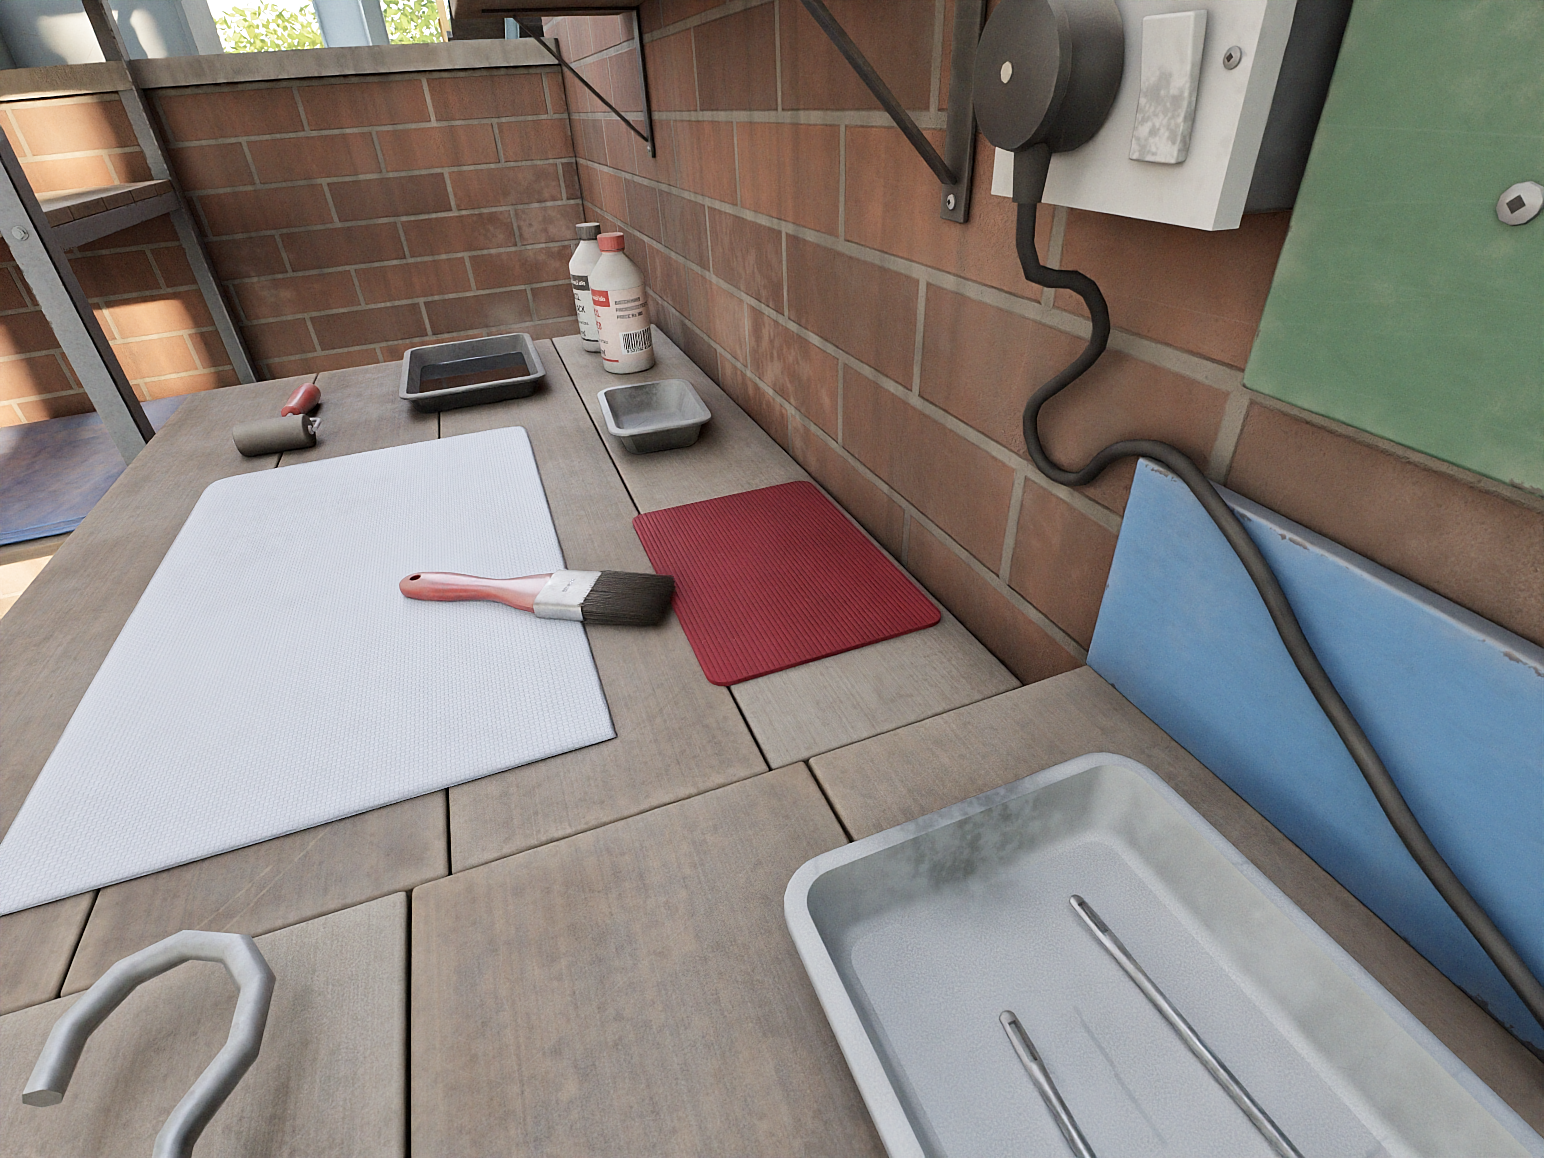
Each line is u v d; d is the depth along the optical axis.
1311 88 0.215
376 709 0.462
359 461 0.794
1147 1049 0.230
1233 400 0.286
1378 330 0.203
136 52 1.596
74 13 1.524
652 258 1.150
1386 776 0.242
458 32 7.382
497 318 1.719
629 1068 0.233
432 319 1.668
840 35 0.341
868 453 0.602
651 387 0.871
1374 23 0.184
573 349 1.127
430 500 0.707
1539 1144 0.178
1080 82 0.237
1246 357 0.276
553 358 1.091
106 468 1.240
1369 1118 0.209
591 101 1.306
